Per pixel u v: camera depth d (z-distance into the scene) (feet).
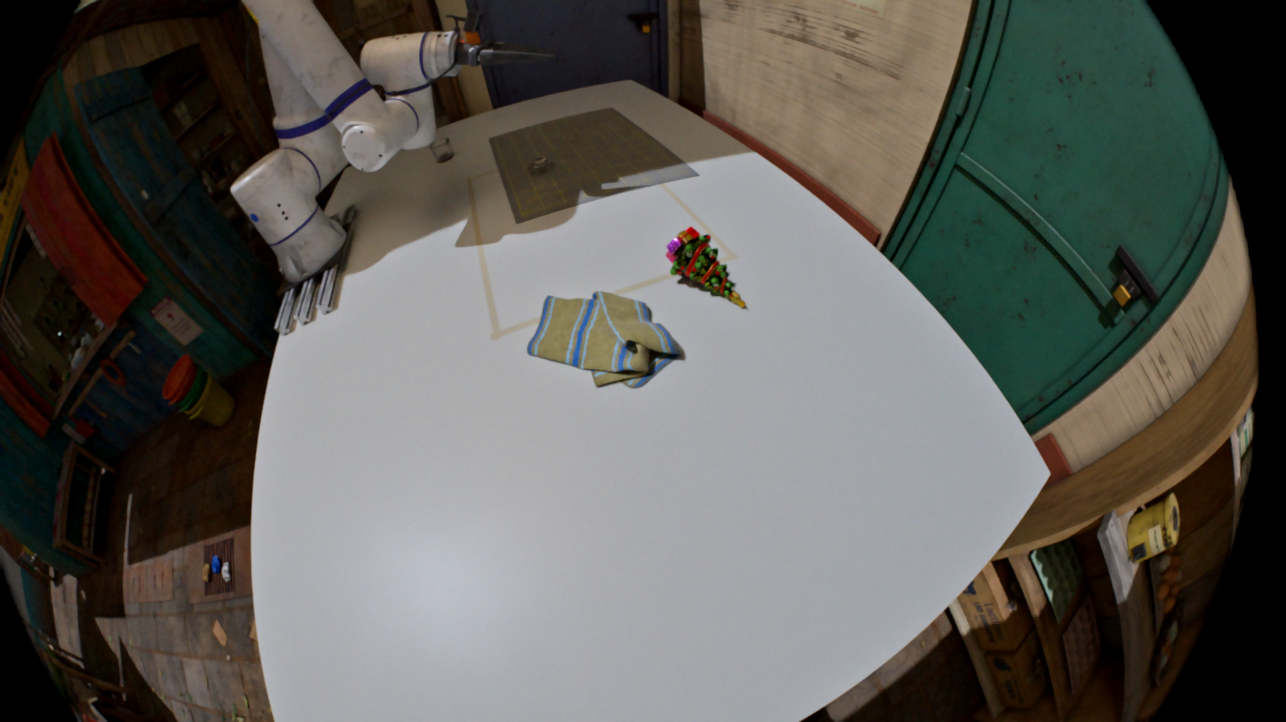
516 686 1.004
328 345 1.989
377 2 5.556
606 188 2.593
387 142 1.665
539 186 2.705
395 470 1.504
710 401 1.584
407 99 1.795
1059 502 1.483
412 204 2.843
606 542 1.296
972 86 1.643
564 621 1.140
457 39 1.638
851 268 1.984
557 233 2.333
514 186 2.751
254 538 1.294
